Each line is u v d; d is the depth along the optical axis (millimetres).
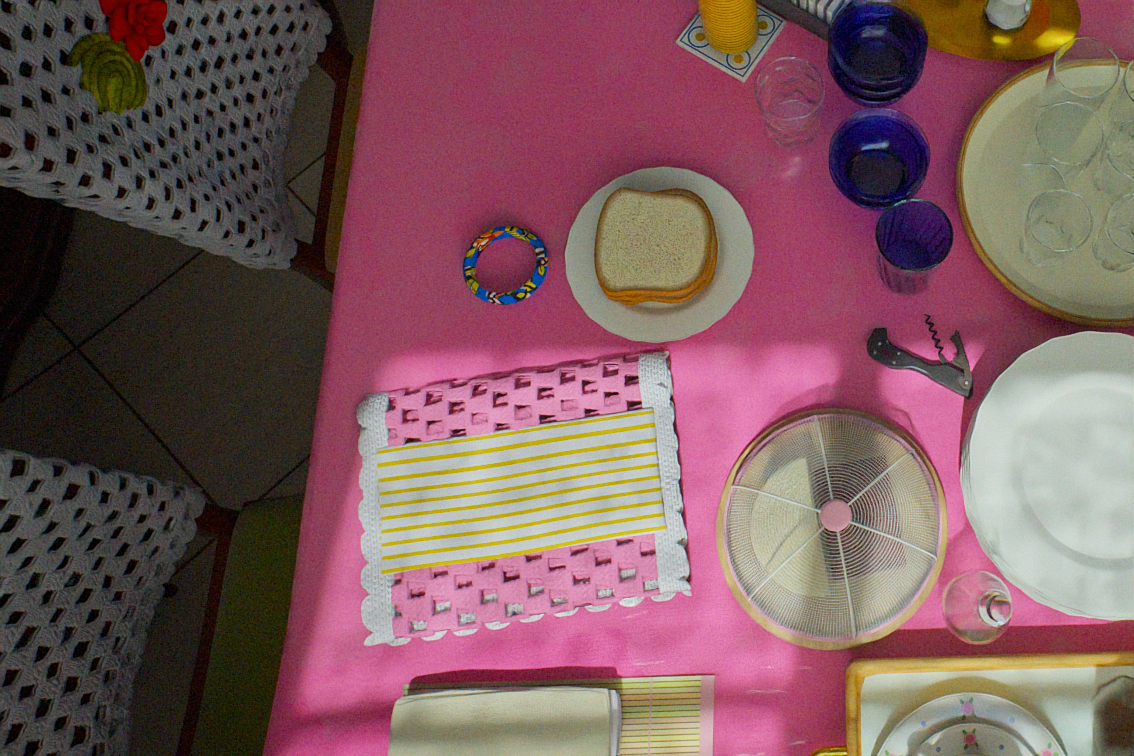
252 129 1314
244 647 1225
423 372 1041
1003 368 1082
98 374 1774
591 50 1166
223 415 1764
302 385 1788
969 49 1189
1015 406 991
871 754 956
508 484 997
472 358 1051
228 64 1278
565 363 1056
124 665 1174
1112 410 1007
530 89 1146
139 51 1120
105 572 1130
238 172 1276
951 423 1061
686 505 1020
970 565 1019
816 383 1065
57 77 1019
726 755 955
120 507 1121
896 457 951
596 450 1012
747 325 1080
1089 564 955
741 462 1021
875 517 912
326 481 992
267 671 1218
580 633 978
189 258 1843
